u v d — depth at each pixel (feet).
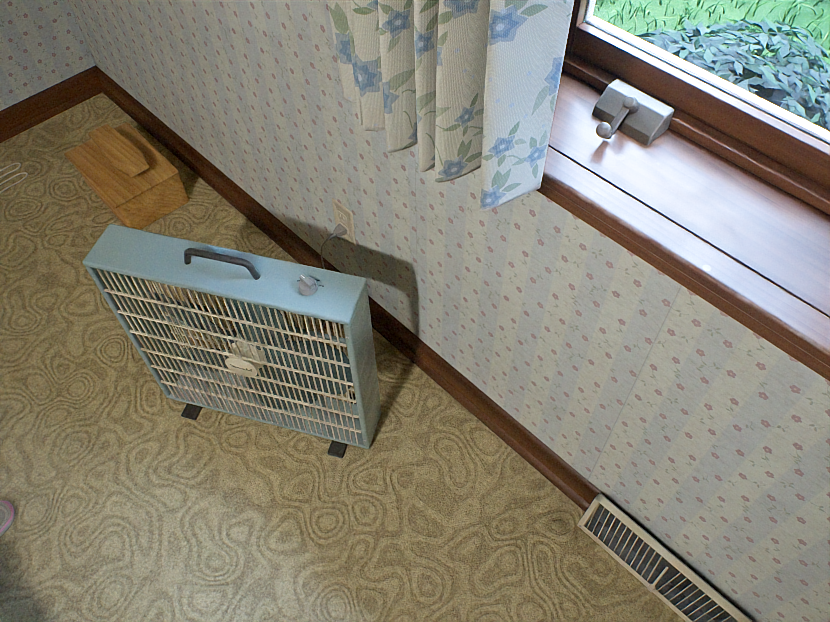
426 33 2.428
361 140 4.512
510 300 4.327
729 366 3.242
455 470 5.356
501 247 4.052
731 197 3.039
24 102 7.594
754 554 4.005
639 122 3.233
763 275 2.789
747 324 2.943
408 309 5.549
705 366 3.364
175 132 7.250
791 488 3.428
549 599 4.802
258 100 5.302
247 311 4.229
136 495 5.264
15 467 5.405
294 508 5.194
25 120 7.702
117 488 5.298
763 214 2.978
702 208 3.002
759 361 3.083
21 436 5.558
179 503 5.225
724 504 3.930
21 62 7.352
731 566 4.264
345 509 5.186
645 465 4.306
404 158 4.257
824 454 3.127
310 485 5.297
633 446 4.278
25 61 7.375
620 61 3.382
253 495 5.256
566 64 3.536
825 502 3.308
